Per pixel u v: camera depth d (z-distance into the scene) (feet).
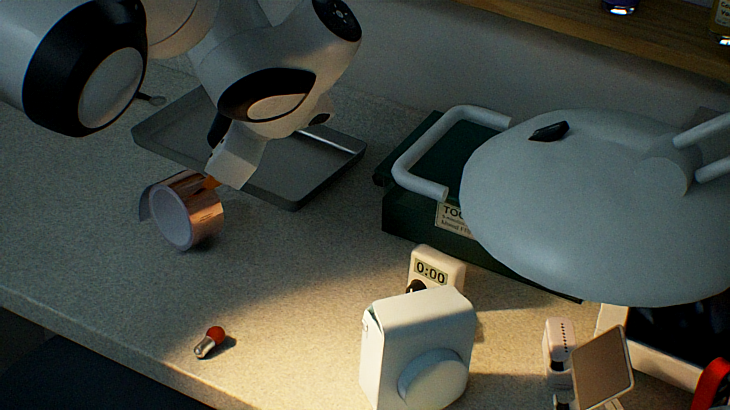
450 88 5.634
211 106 6.099
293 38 4.108
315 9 4.145
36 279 4.924
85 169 5.588
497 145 2.439
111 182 5.516
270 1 5.916
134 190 5.476
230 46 4.049
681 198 2.269
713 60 4.428
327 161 5.755
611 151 2.356
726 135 4.694
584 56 5.199
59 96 2.781
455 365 4.287
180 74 6.360
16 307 4.895
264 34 4.087
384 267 5.132
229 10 4.094
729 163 2.234
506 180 2.321
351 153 5.821
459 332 4.282
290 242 5.233
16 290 4.860
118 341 4.660
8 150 5.676
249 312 4.840
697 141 2.249
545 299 5.024
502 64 5.427
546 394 4.563
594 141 2.385
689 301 2.209
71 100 2.794
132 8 2.955
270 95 4.072
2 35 2.795
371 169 5.738
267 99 4.098
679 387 4.576
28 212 5.291
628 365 4.054
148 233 5.222
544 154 2.360
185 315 4.801
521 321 4.900
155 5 3.176
